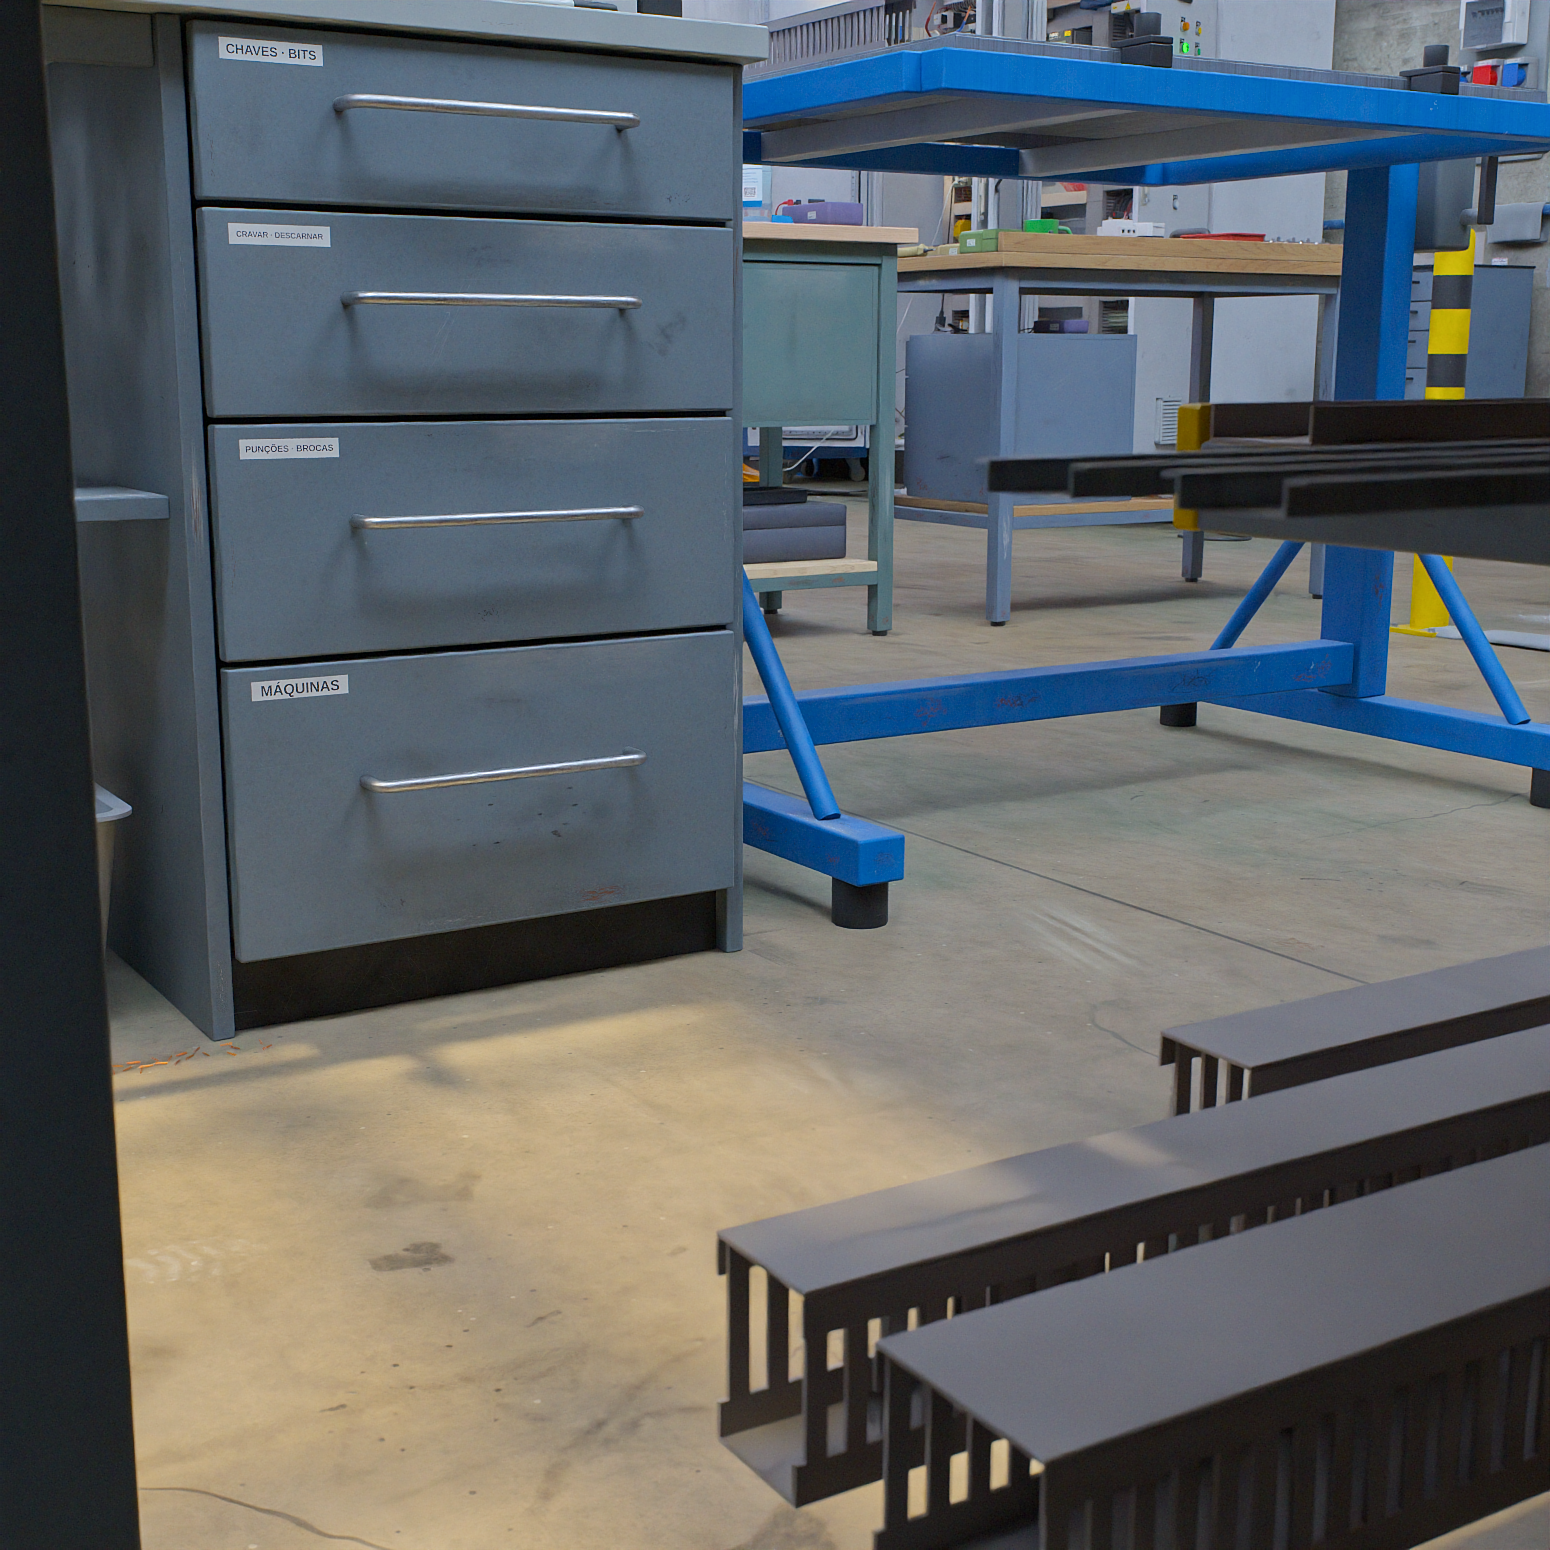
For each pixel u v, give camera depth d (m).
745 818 2.307
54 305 0.528
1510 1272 0.526
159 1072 1.726
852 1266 0.528
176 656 1.774
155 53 1.644
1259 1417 0.469
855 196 8.545
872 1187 1.490
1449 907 2.250
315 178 1.700
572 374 1.851
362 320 1.741
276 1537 1.050
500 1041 1.805
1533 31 6.469
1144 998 1.929
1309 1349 0.485
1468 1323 0.503
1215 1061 0.725
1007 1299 0.552
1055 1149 0.606
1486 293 6.384
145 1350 1.246
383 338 1.753
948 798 2.796
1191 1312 0.503
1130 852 2.495
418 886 1.857
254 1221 1.431
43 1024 0.558
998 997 1.931
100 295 1.857
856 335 4.244
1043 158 2.958
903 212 8.662
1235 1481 0.471
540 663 1.883
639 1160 1.539
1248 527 0.672
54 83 1.912
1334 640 3.022
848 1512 1.073
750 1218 1.436
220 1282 1.337
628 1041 1.805
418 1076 1.717
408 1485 1.098
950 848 2.513
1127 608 4.895
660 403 1.903
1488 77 6.525
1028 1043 1.802
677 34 1.838
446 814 1.860
